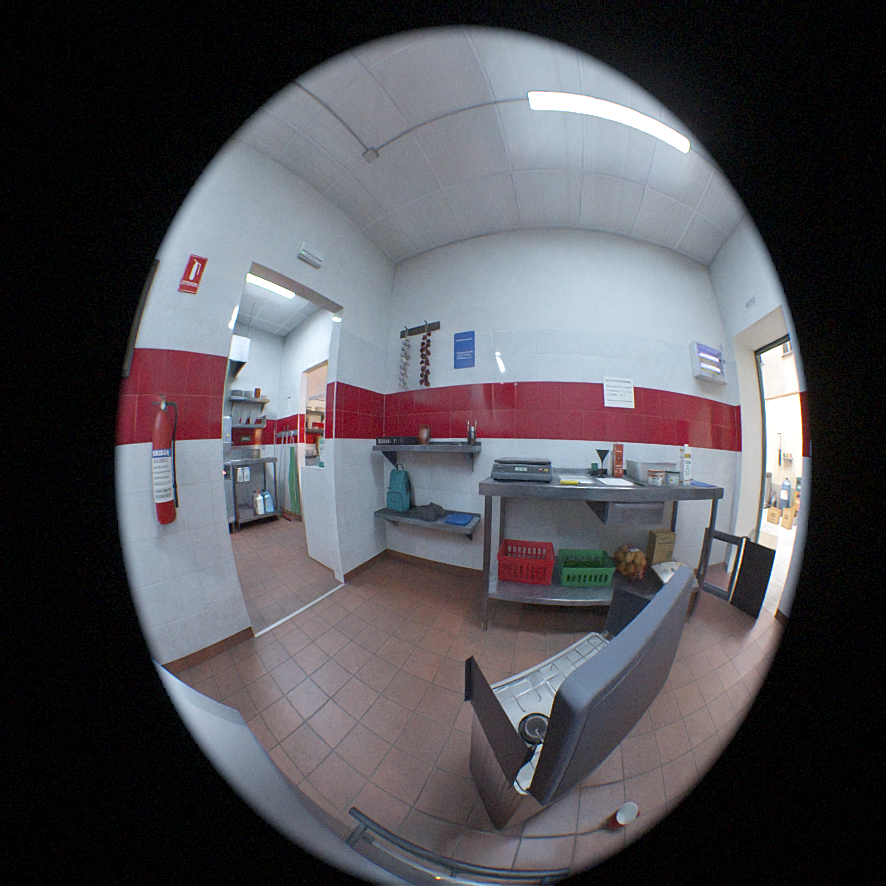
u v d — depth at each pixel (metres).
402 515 1.999
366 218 1.467
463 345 1.992
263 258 0.763
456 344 2.015
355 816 0.054
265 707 0.433
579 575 1.297
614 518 1.058
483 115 0.603
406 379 2.107
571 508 1.738
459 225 1.727
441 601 1.676
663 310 1.294
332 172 0.841
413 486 2.233
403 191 1.260
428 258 2.086
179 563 0.363
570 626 1.281
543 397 1.782
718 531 0.928
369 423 2.108
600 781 0.285
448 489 2.105
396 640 1.217
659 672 0.246
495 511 1.963
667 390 1.364
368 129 0.592
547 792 0.148
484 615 1.343
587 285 1.566
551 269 1.669
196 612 0.404
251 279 1.428
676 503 1.311
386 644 1.168
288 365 3.127
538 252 1.693
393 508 2.044
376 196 1.247
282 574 1.588
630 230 1.222
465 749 0.579
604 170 0.764
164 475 0.285
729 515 1.052
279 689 0.581
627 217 1.097
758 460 0.747
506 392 1.886
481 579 2.011
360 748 0.498
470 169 1.090
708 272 0.906
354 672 0.901
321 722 0.541
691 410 1.265
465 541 2.071
